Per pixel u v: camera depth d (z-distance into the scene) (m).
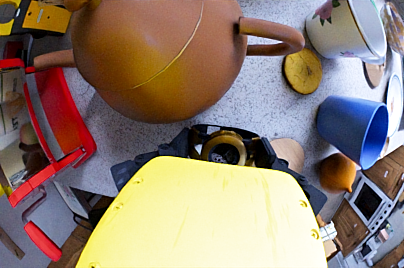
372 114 0.060
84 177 0.248
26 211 0.058
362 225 0.647
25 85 0.092
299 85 0.137
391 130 0.111
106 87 0.056
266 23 0.055
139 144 0.197
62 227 0.597
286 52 0.080
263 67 0.146
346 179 0.117
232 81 0.090
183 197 0.052
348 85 0.129
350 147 0.090
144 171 0.070
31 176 0.080
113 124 0.191
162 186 0.058
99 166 0.225
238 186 0.060
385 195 0.418
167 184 0.060
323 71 0.133
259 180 0.065
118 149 0.205
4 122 0.052
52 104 0.178
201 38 0.053
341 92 0.136
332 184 0.134
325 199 0.062
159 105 0.078
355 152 0.082
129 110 0.083
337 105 0.114
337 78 0.131
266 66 0.145
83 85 0.174
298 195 0.054
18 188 0.055
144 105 0.076
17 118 0.075
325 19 0.074
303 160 0.170
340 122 0.105
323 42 0.099
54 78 0.159
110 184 0.238
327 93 0.142
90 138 0.199
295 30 0.053
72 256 0.446
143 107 0.078
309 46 0.125
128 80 0.053
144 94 0.066
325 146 0.167
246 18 0.056
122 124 0.189
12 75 0.061
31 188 0.074
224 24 0.058
